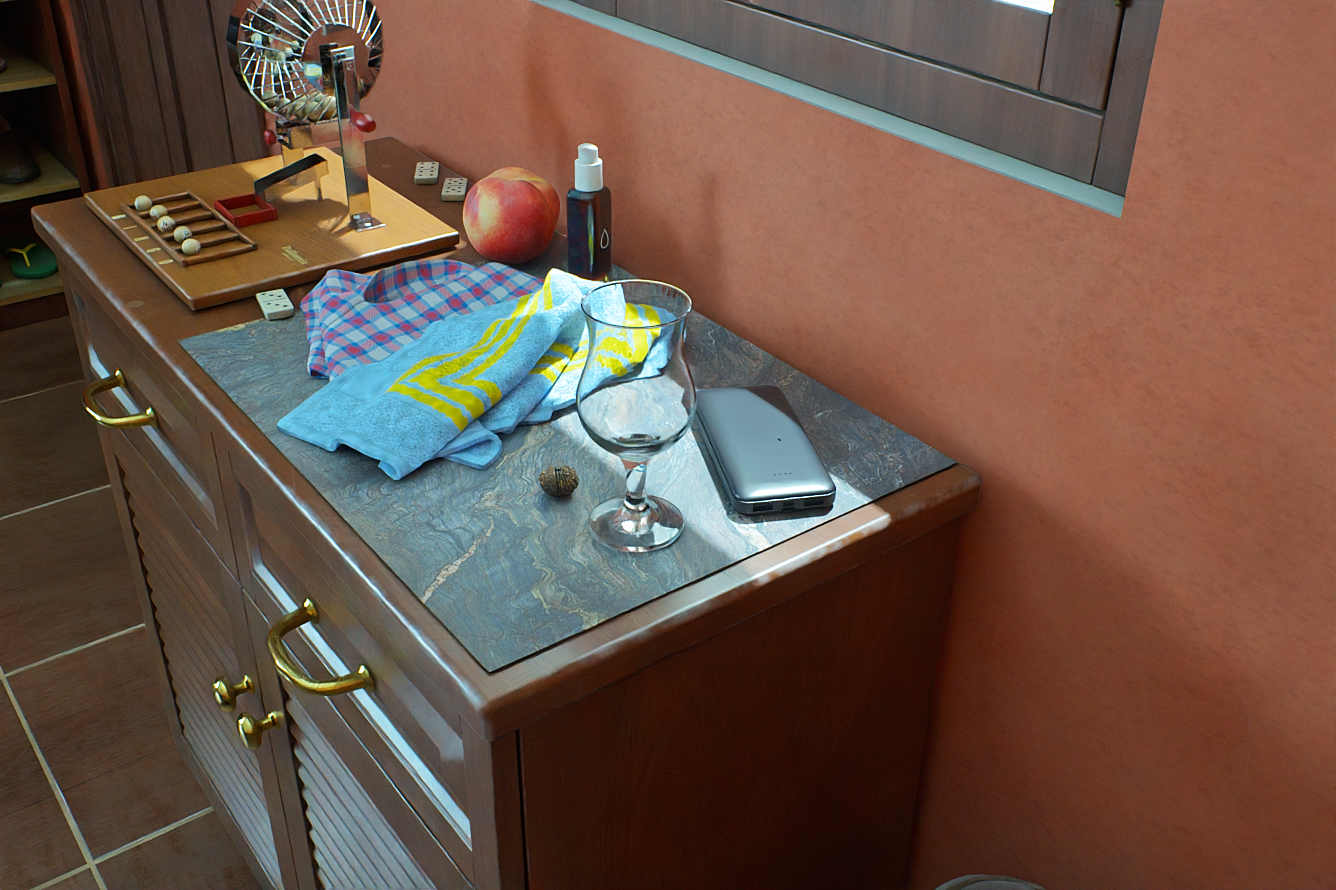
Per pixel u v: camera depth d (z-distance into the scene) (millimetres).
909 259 942
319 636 995
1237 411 765
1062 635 933
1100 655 909
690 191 1129
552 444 937
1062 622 929
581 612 775
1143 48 777
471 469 907
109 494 2313
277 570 1011
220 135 2104
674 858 908
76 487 2329
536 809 794
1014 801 1029
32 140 3004
